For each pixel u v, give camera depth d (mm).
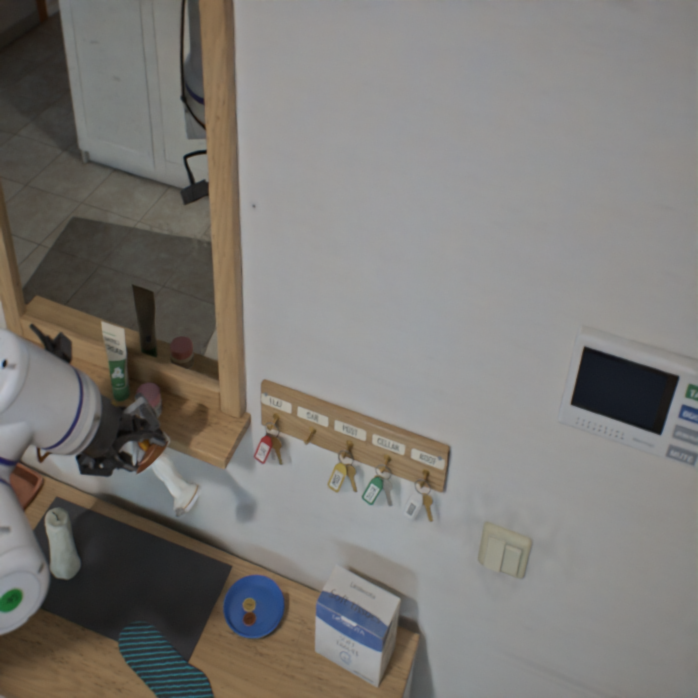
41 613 1549
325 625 1470
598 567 1343
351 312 1280
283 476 1521
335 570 1495
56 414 1083
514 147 1055
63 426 1100
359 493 1468
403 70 1061
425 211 1147
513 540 1371
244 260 1310
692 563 1269
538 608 1440
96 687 1458
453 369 1260
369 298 1255
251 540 1649
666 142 983
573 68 982
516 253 1126
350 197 1181
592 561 1342
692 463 1150
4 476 1055
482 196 1105
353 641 1452
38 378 1050
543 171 1056
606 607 1379
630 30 938
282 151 1187
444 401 1297
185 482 1335
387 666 1512
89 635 1524
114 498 1754
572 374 1157
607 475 1249
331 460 1454
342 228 1212
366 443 1380
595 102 991
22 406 1036
